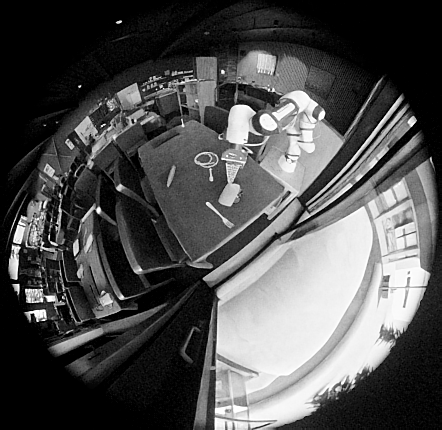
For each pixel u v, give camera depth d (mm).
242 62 1166
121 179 611
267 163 895
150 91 2215
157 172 815
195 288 909
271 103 1367
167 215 695
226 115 902
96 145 1114
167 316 315
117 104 1536
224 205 719
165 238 925
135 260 426
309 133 462
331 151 653
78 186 776
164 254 714
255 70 1311
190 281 1217
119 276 446
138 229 581
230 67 1467
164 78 1923
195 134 983
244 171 810
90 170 892
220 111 915
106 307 380
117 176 602
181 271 1256
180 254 875
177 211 705
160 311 396
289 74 813
